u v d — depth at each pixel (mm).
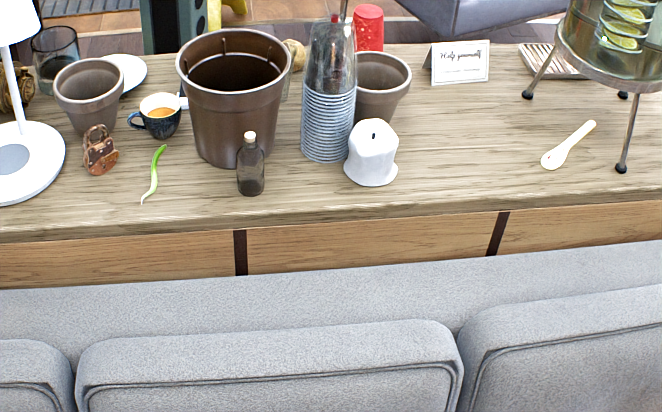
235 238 1056
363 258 1131
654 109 1272
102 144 1037
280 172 1085
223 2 2936
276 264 1111
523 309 973
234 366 877
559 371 942
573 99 1268
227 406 874
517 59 1343
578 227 1160
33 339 932
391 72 1153
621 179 1126
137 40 2812
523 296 1039
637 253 1110
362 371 898
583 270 1079
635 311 969
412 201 1060
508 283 1054
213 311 990
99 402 861
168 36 1933
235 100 970
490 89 1267
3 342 881
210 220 1022
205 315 984
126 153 1096
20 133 1088
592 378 957
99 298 990
